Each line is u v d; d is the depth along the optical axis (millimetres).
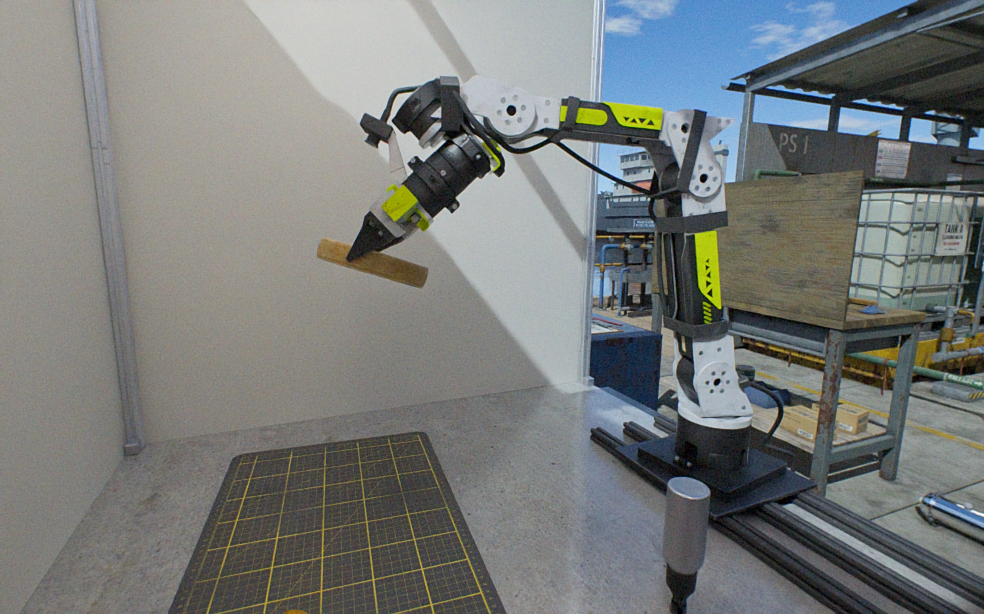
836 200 2017
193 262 769
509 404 967
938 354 3681
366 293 887
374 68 833
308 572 496
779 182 2251
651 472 657
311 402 878
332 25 796
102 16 678
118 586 478
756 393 2700
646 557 528
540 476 694
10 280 462
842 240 2003
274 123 785
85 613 445
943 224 3639
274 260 816
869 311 2189
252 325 818
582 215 1049
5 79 474
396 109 858
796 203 2179
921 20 3187
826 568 514
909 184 5320
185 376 790
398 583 482
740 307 2487
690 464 636
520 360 1042
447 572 498
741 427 625
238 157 772
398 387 940
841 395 3565
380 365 919
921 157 5469
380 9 822
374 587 477
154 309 758
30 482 475
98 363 661
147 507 609
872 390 3681
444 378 977
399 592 471
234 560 512
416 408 941
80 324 611
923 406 3364
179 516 591
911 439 2839
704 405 627
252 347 823
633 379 1682
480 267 971
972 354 3828
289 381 856
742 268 2464
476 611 449
